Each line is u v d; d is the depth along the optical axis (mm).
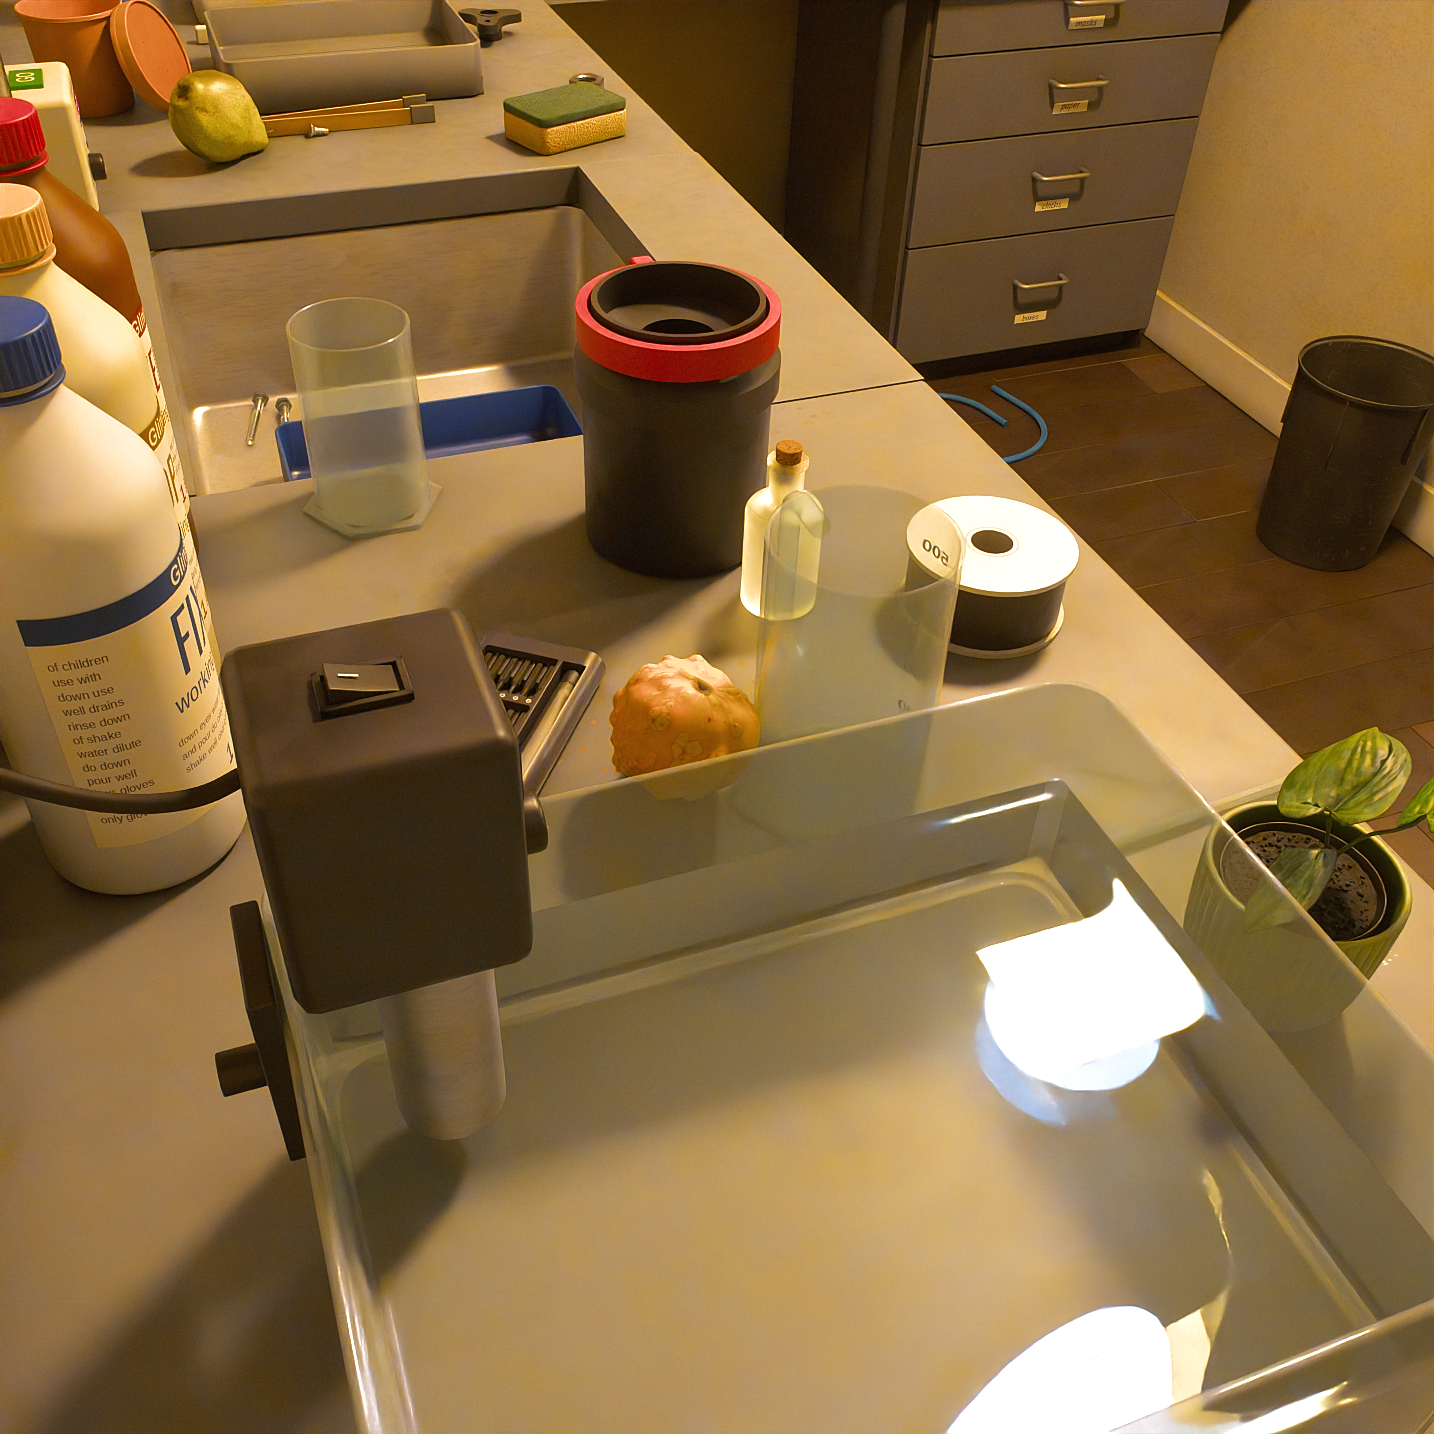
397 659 362
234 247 1174
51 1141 504
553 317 1314
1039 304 2793
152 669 528
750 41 2849
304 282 1212
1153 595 2322
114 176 1181
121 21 1231
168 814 568
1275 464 2380
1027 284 2753
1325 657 2211
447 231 1228
